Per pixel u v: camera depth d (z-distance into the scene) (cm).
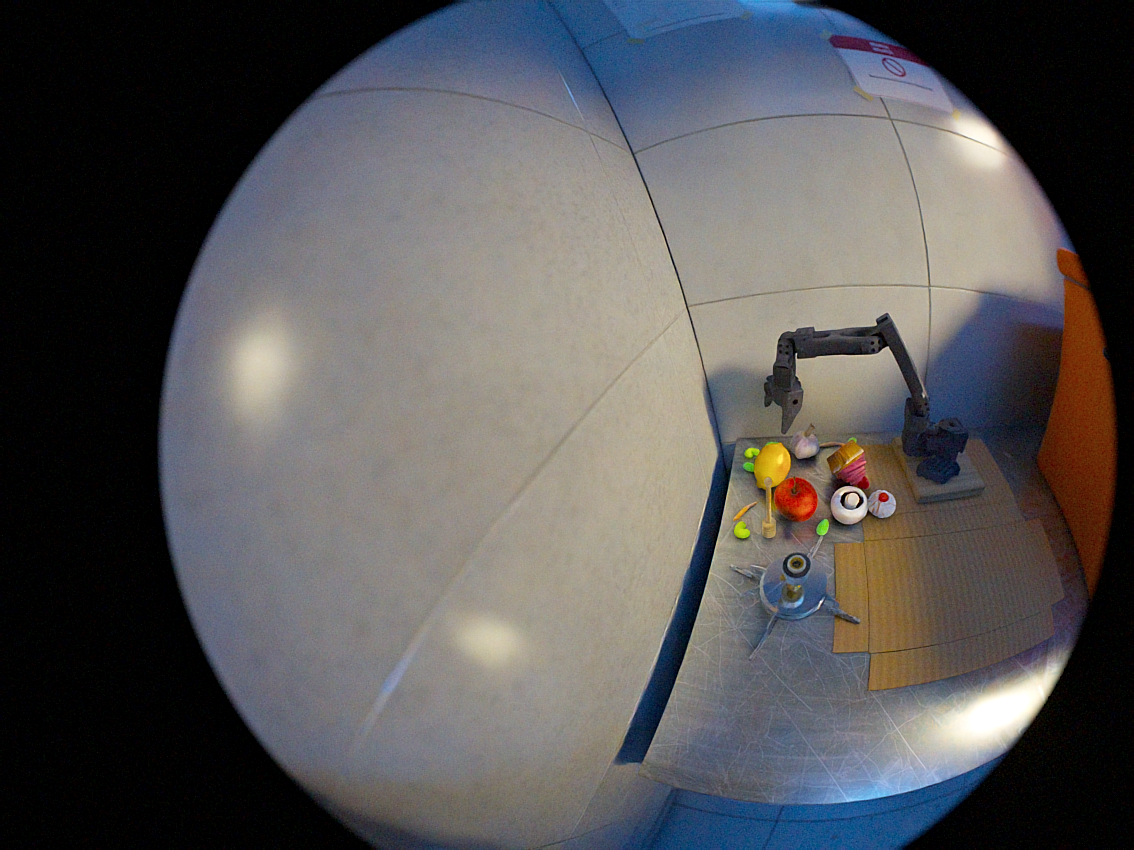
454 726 9.2
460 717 9.8
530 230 16.8
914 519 29.4
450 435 12.8
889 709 13.8
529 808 10.2
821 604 25.9
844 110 14.9
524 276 16.8
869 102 11.2
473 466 14.0
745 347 49.1
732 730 20.0
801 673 22.5
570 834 11.8
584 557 21.7
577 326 22.0
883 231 26.3
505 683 13.3
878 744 11.3
